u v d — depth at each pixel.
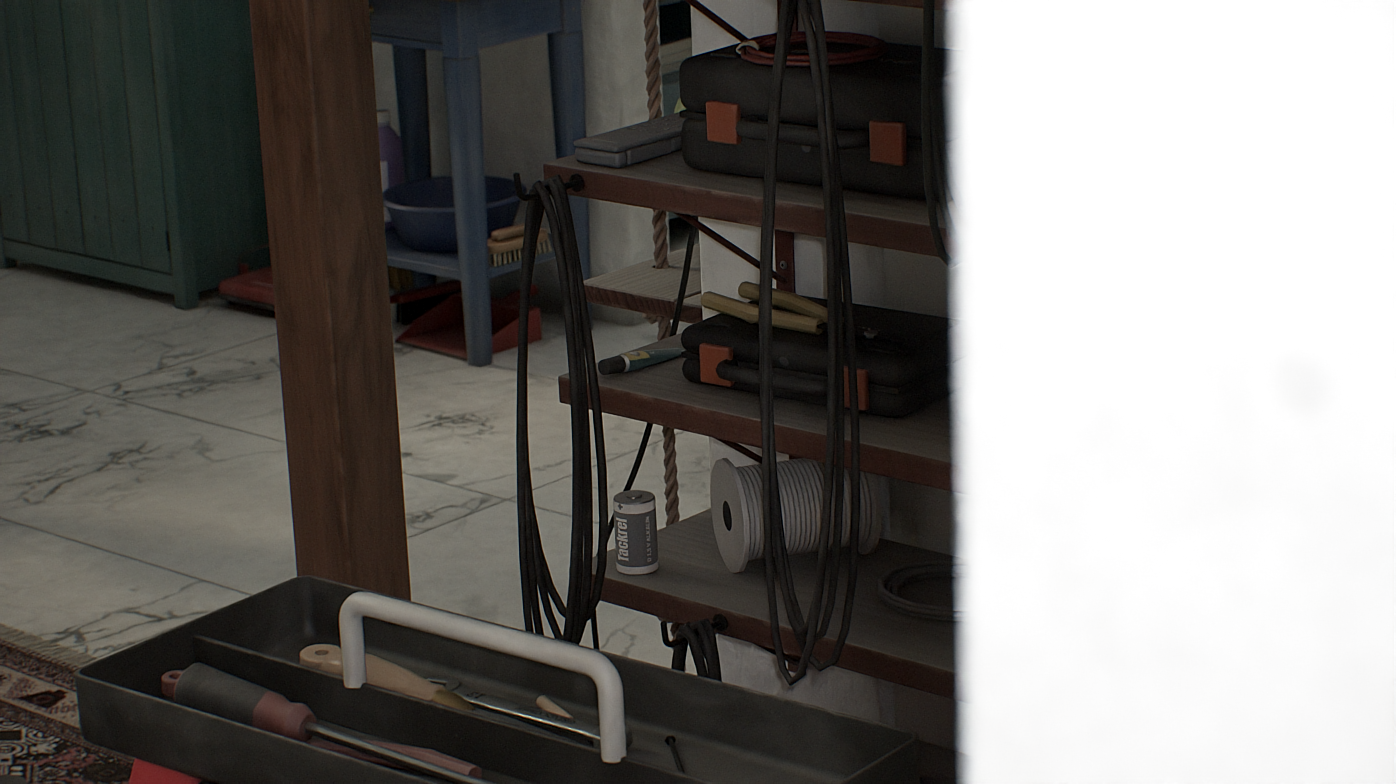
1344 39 0.356
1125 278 0.385
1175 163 0.376
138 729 1.841
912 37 2.337
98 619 5.132
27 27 7.106
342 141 2.551
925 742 2.499
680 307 2.737
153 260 7.012
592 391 2.323
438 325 6.734
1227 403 0.379
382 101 7.039
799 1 2.076
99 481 5.828
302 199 2.558
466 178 6.328
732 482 2.384
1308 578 0.378
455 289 6.844
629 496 2.411
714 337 2.321
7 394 6.401
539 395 6.243
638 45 6.565
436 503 5.628
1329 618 0.377
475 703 1.888
